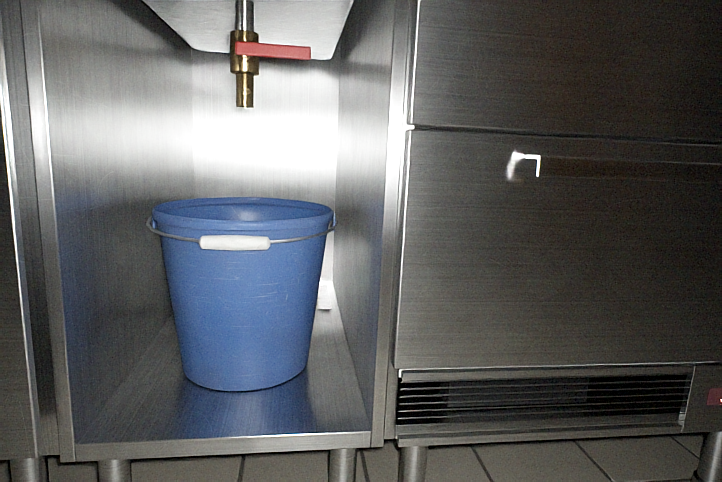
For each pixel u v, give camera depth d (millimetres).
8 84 476
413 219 541
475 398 659
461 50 511
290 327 681
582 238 576
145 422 592
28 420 499
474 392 657
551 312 590
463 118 526
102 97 606
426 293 561
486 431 621
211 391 673
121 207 679
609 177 528
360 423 611
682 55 547
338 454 611
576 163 519
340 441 592
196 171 1153
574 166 519
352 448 613
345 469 614
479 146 535
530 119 537
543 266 576
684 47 546
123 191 685
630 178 532
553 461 802
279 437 579
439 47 507
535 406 614
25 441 503
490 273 568
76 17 531
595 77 538
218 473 736
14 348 483
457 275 562
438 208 543
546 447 839
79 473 722
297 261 654
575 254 579
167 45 901
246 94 658
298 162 1183
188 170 1094
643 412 674
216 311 634
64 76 506
